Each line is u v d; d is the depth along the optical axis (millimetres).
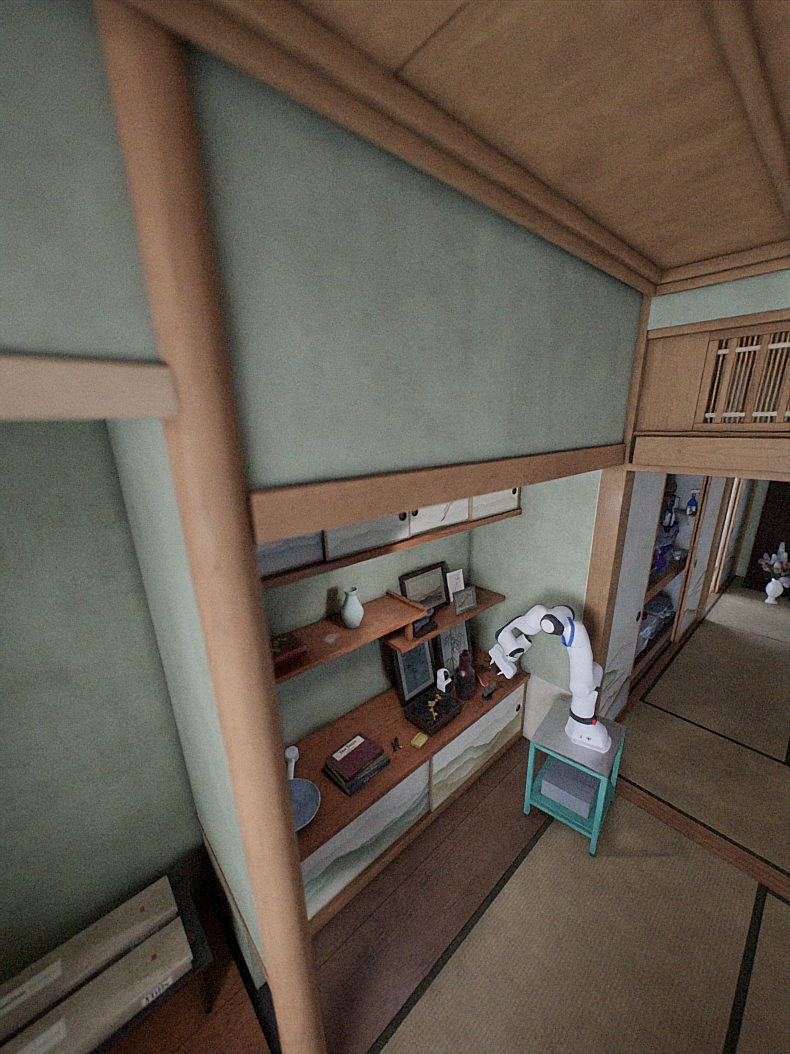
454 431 1097
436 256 930
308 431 803
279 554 1428
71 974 1321
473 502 2102
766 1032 1436
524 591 2529
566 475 1557
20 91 467
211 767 1220
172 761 1668
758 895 1846
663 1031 1443
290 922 1012
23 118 473
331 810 1728
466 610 2430
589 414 1627
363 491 903
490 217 1022
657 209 1156
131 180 544
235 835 1166
